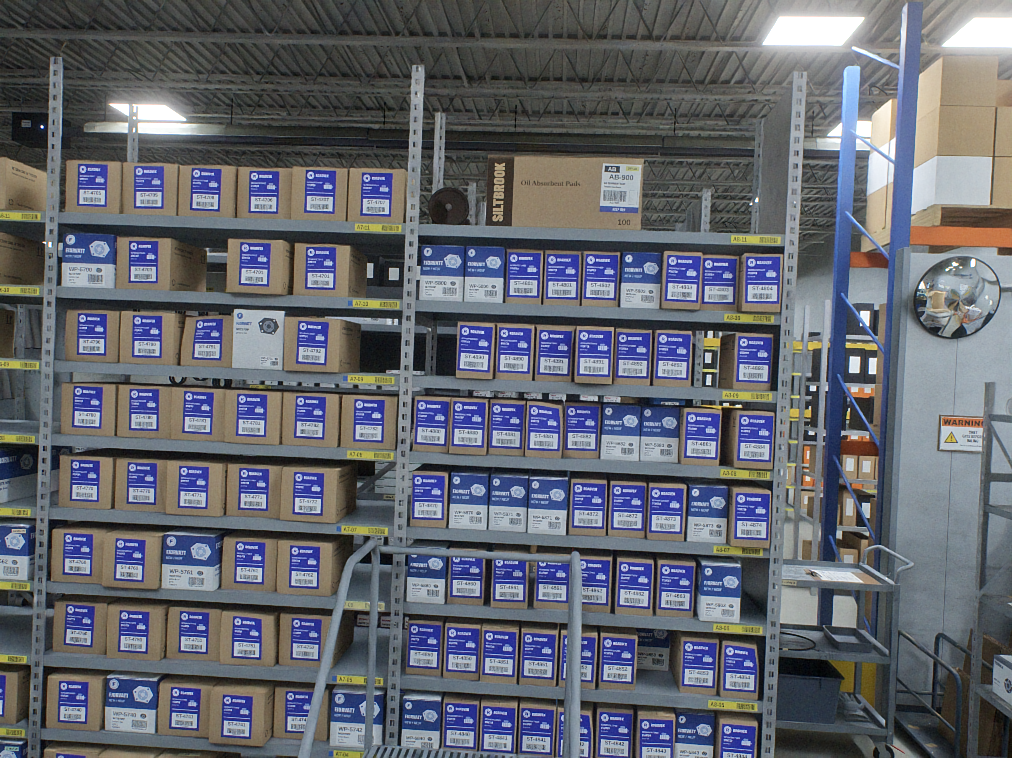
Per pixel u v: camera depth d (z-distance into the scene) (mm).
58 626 2558
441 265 2437
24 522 2584
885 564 4426
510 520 2447
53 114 2499
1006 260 4335
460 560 2458
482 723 2448
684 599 2418
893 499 4388
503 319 2854
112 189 2504
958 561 4375
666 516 2407
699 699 2403
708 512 2405
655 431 2445
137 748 2567
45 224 2759
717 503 2403
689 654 2427
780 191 2517
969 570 4372
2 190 2515
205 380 4435
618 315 2401
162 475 2528
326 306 2457
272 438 2469
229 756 2648
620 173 2398
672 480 2496
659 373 2409
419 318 2618
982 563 3532
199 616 2530
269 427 2469
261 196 2496
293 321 2449
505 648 2442
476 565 2454
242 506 2505
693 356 4028
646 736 2411
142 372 2497
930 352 4367
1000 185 4819
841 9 6559
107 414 2533
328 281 2482
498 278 2423
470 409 2427
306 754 1742
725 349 2542
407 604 2455
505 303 2422
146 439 2500
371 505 2799
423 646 2482
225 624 2508
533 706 2442
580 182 2412
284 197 2492
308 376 2464
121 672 2570
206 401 2499
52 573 2533
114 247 2515
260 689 2493
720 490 2403
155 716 2527
